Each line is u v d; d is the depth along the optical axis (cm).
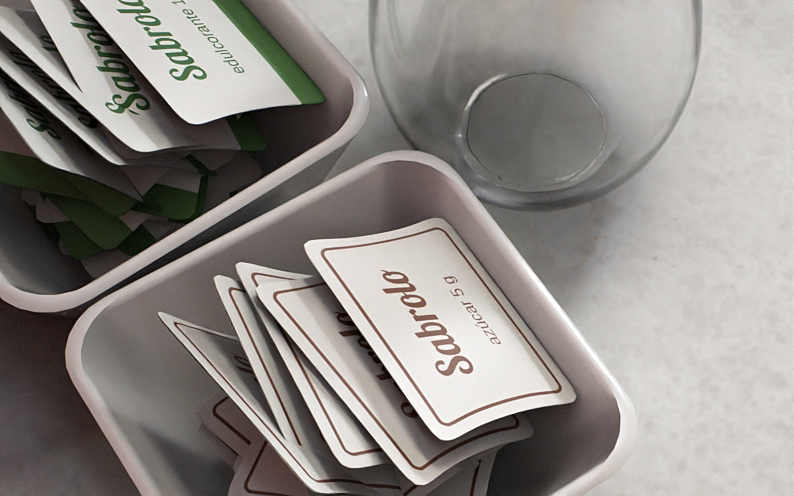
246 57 40.3
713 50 47.5
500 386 35.7
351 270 36.1
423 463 34.4
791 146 46.0
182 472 37.0
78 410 41.5
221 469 39.6
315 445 34.4
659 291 43.7
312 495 33.4
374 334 35.2
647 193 45.1
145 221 41.0
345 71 39.9
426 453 34.6
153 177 39.8
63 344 42.4
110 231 39.9
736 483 41.1
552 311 36.9
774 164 45.7
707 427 41.8
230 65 39.8
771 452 41.5
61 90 38.7
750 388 42.4
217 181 41.8
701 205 45.0
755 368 42.7
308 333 35.2
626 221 44.7
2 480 40.6
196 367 39.0
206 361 34.6
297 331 35.1
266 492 36.5
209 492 37.7
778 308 43.5
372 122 46.0
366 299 35.7
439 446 34.9
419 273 36.9
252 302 35.5
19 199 43.2
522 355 36.8
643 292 43.7
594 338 43.0
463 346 35.9
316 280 36.6
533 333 37.7
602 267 44.0
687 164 45.6
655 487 41.0
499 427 36.4
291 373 34.5
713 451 41.5
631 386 42.3
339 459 33.4
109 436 35.2
